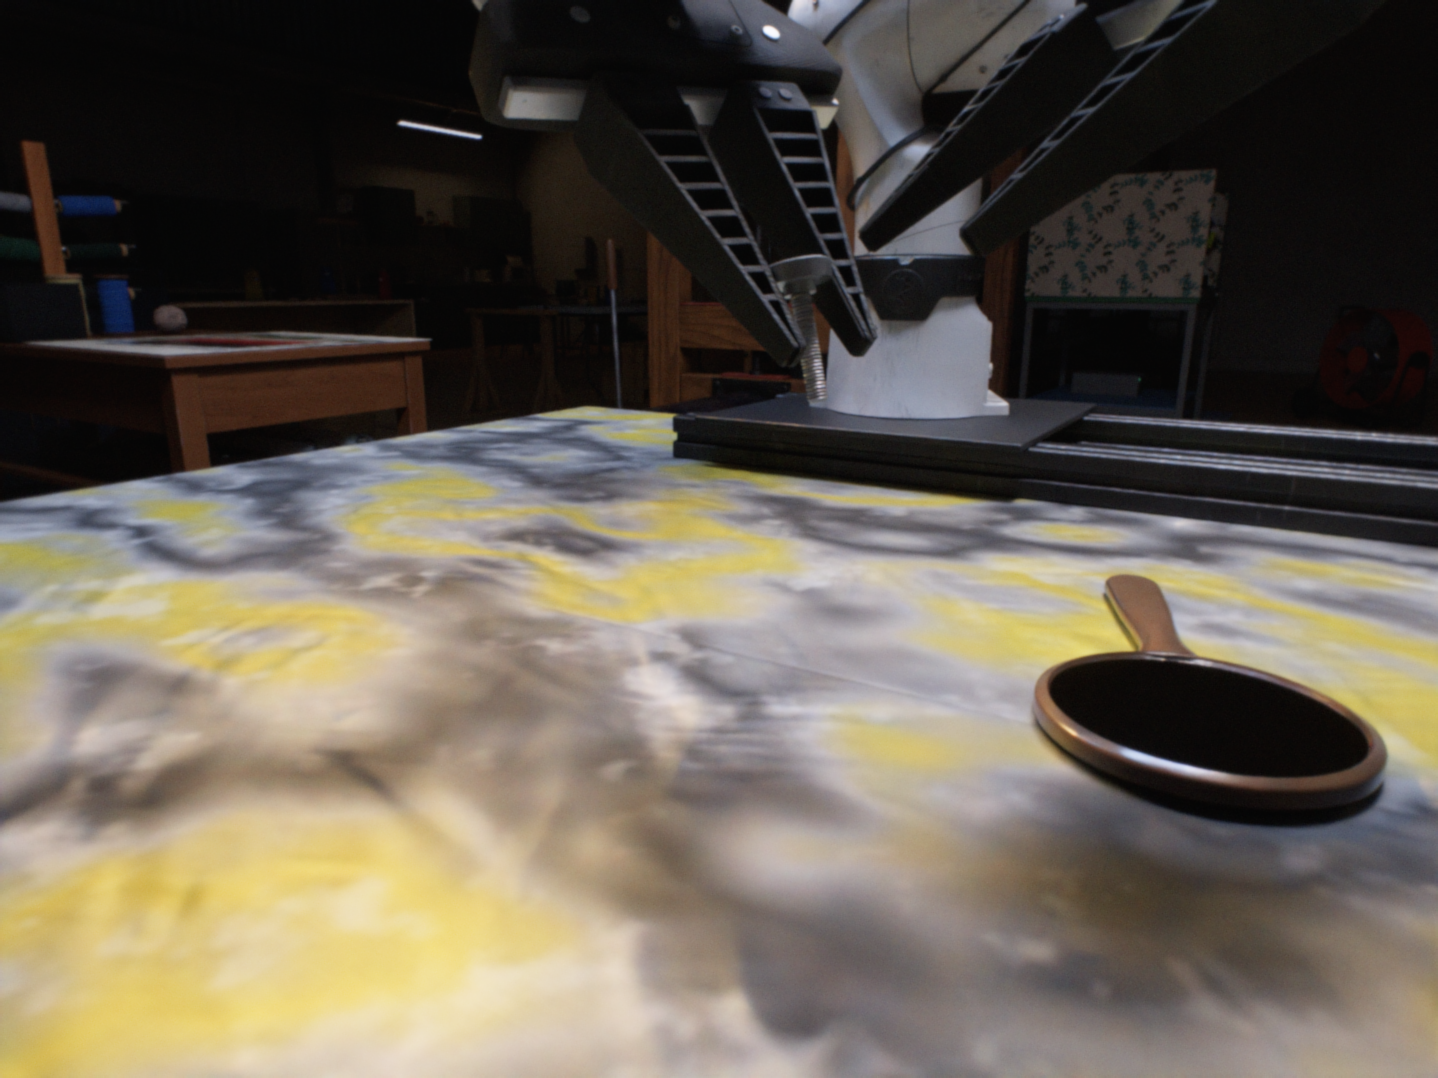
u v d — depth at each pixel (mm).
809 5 800
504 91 251
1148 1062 199
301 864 267
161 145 10149
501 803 298
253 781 311
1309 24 188
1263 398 7585
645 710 364
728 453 861
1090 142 201
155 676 394
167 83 9909
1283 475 628
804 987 220
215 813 292
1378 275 9154
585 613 471
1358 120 8974
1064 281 5287
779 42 294
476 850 273
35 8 8408
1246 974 225
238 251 10581
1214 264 5830
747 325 250
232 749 332
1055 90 285
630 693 379
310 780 312
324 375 1993
